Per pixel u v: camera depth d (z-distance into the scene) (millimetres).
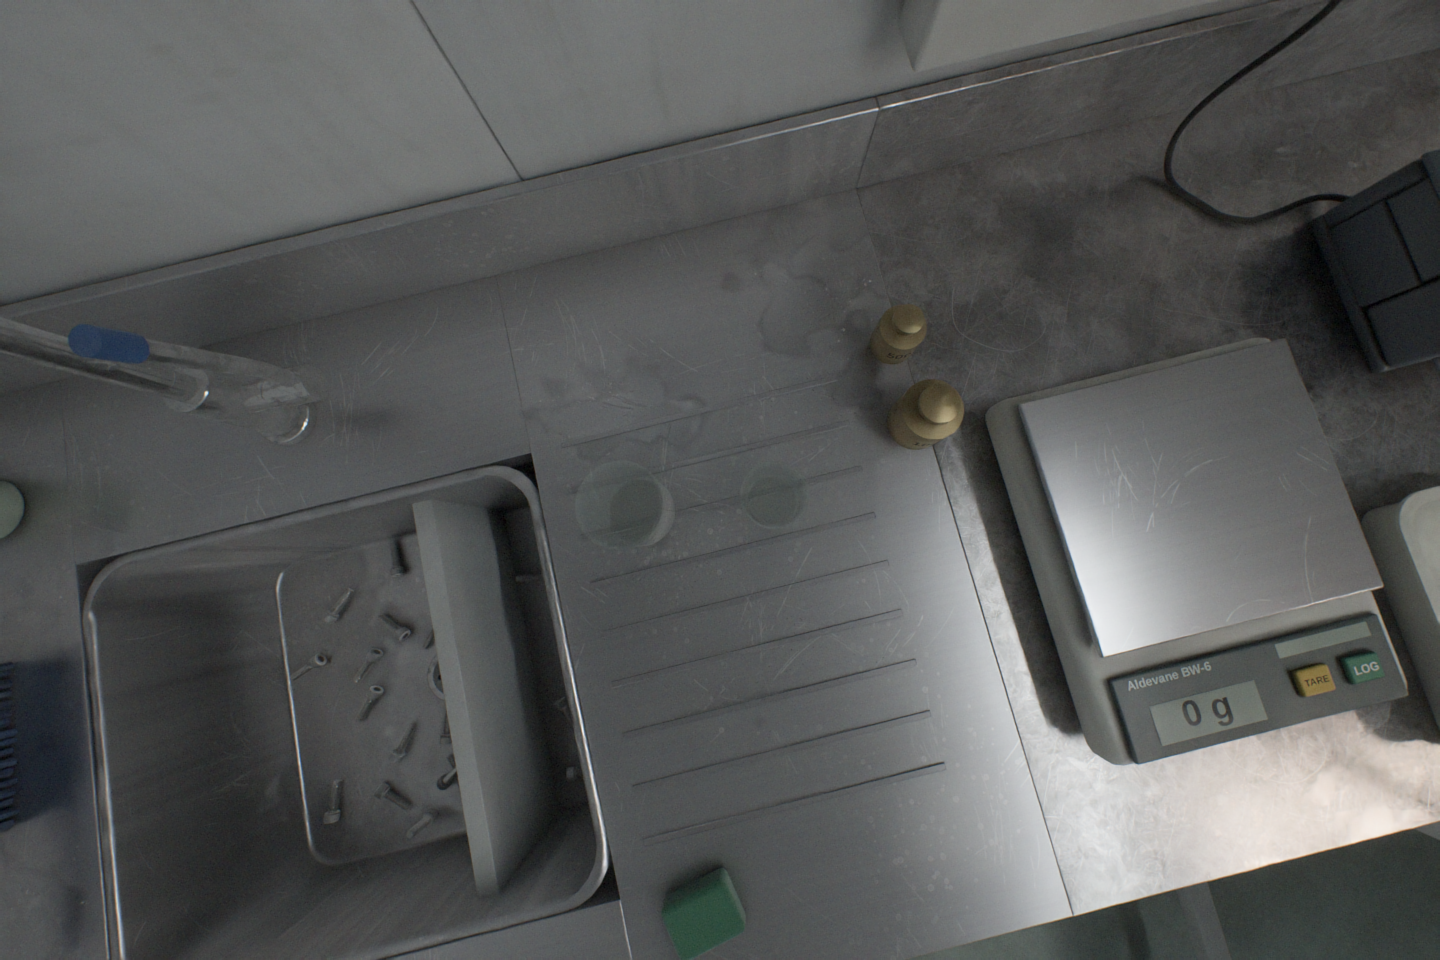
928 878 459
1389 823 458
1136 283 523
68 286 437
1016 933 1265
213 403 429
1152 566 426
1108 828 462
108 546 509
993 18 347
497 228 470
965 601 488
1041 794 466
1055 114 503
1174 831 460
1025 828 463
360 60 323
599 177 440
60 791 482
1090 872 457
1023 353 516
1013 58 445
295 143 364
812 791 470
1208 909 1064
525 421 517
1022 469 455
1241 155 537
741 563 496
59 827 478
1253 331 514
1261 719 417
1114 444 439
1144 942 1257
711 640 488
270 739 641
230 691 609
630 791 473
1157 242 527
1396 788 461
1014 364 515
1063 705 475
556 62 353
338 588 697
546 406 518
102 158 343
